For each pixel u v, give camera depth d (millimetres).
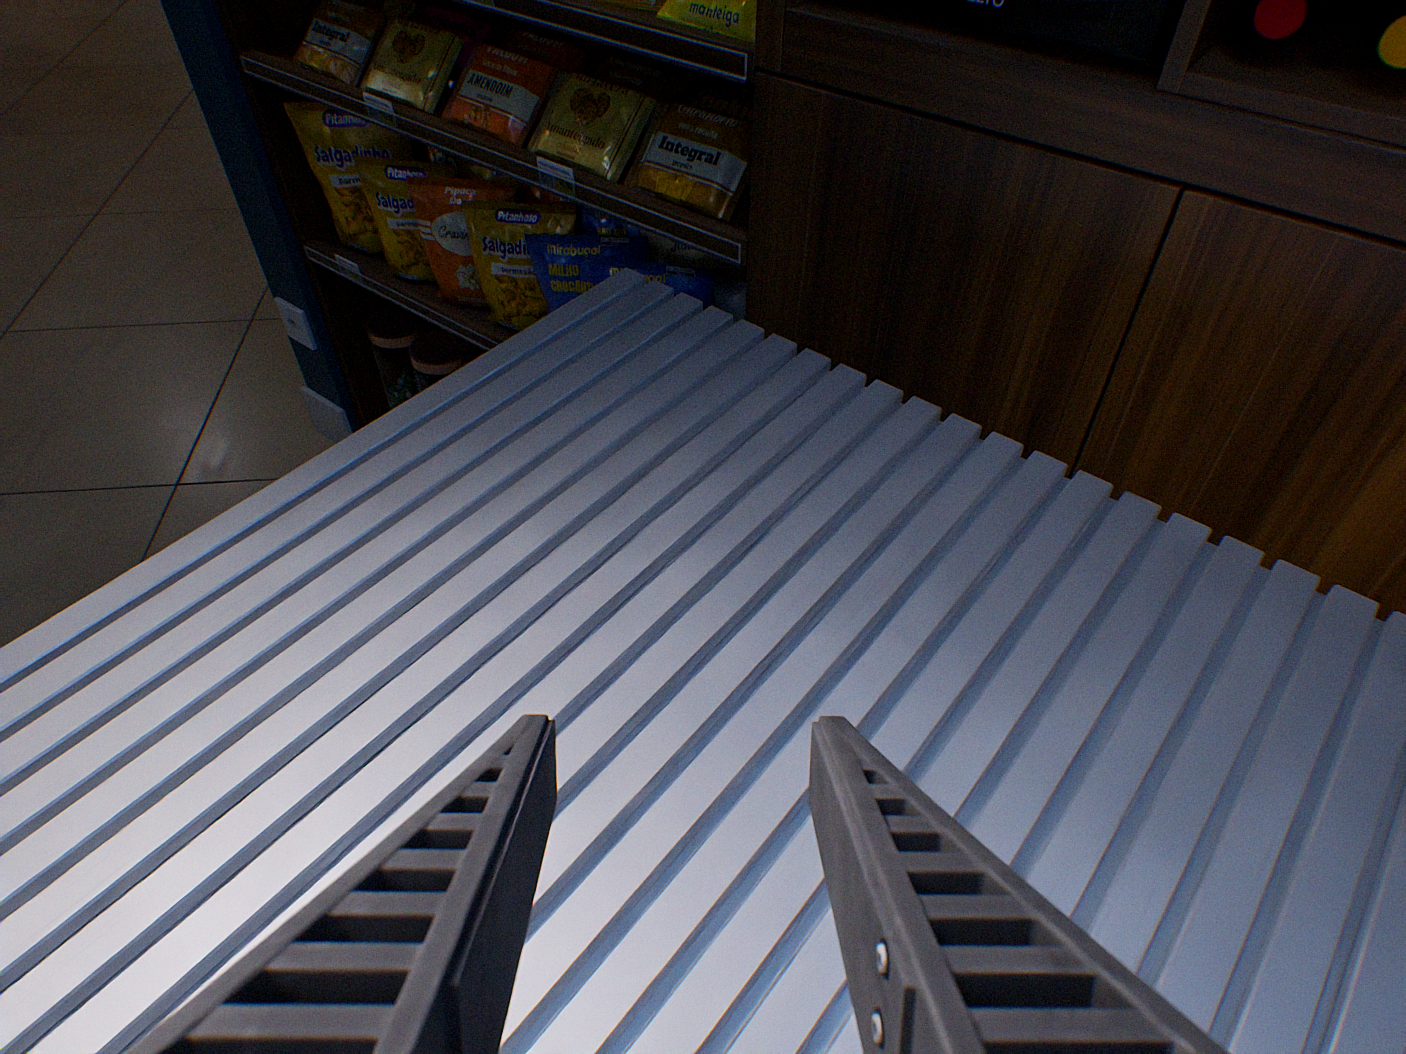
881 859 98
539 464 694
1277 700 547
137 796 498
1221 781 498
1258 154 643
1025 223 776
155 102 3273
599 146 1081
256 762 511
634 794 496
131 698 546
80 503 1859
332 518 650
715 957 437
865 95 800
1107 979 79
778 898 456
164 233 2619
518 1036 420
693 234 1023
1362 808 487
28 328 2294
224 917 452
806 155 871
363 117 1270
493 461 683
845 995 436
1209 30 649
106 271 2479
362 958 81
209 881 467
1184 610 580
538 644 566
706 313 816
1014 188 765
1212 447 787
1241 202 673
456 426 711
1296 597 586
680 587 596
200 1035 72
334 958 81
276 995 80
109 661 563
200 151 2991
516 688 548
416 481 668
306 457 1950
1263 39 631
